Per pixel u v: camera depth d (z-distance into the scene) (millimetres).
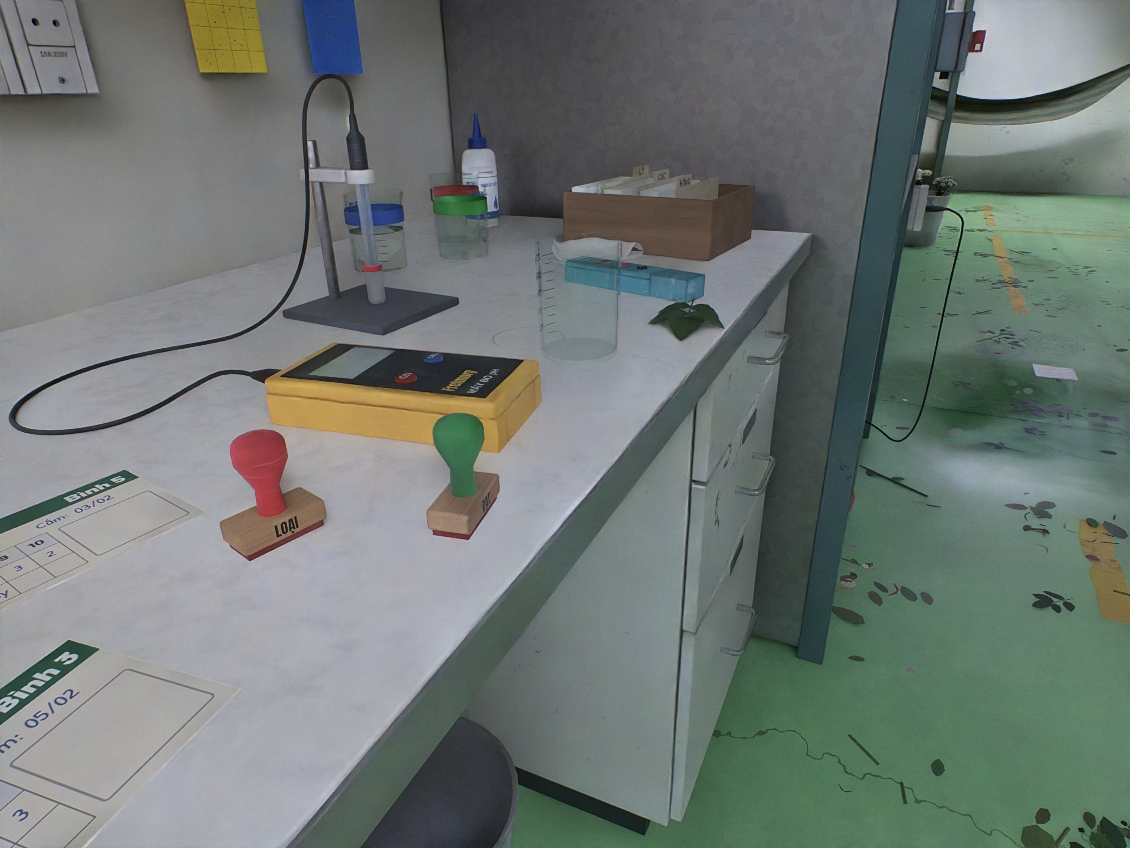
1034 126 7026
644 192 949
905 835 1117
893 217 1073
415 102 1228
